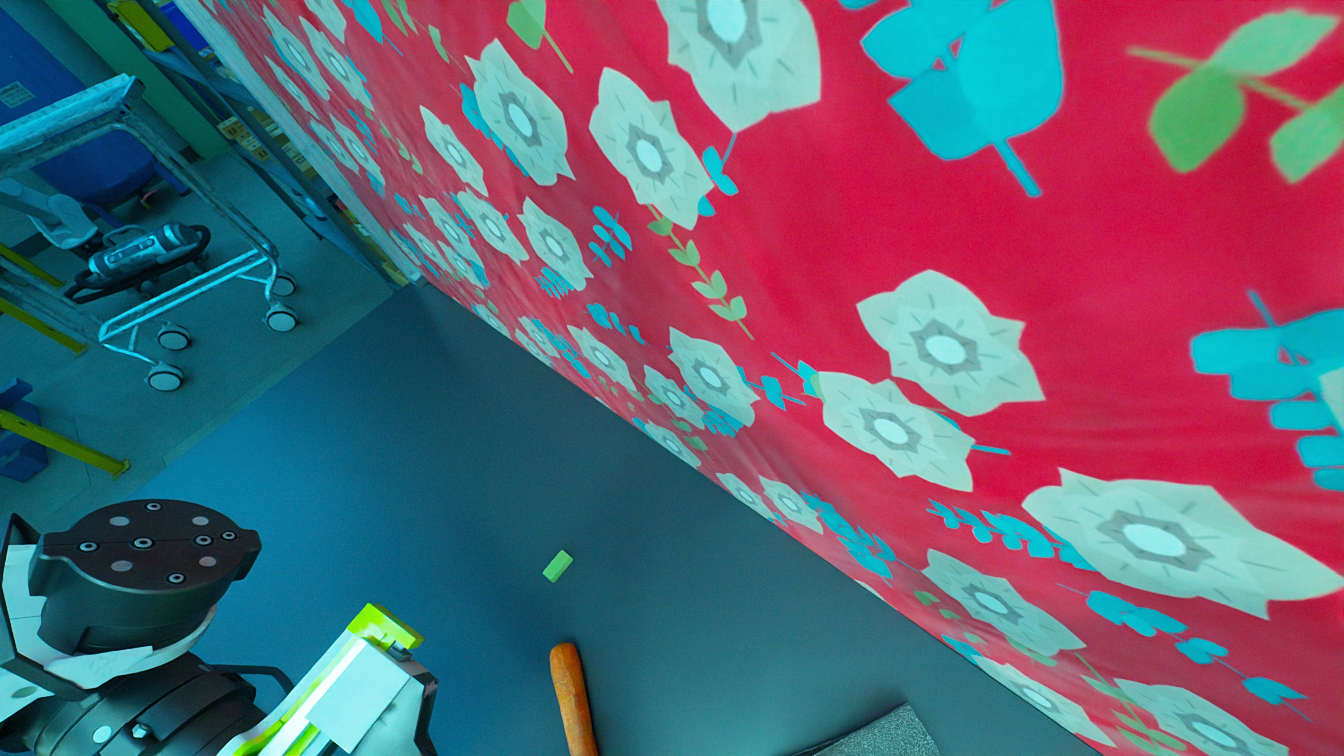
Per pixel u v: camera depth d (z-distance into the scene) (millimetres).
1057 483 206
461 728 481
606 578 532
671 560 527
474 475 648
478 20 248
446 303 871
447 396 741
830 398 277
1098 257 135
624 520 565
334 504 673
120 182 3252
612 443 628
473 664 512
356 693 251
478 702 491
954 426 224
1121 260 132
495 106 297
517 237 432
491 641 522
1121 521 197
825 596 475
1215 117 102
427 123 387
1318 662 181
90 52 3381
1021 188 136
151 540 234
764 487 462
